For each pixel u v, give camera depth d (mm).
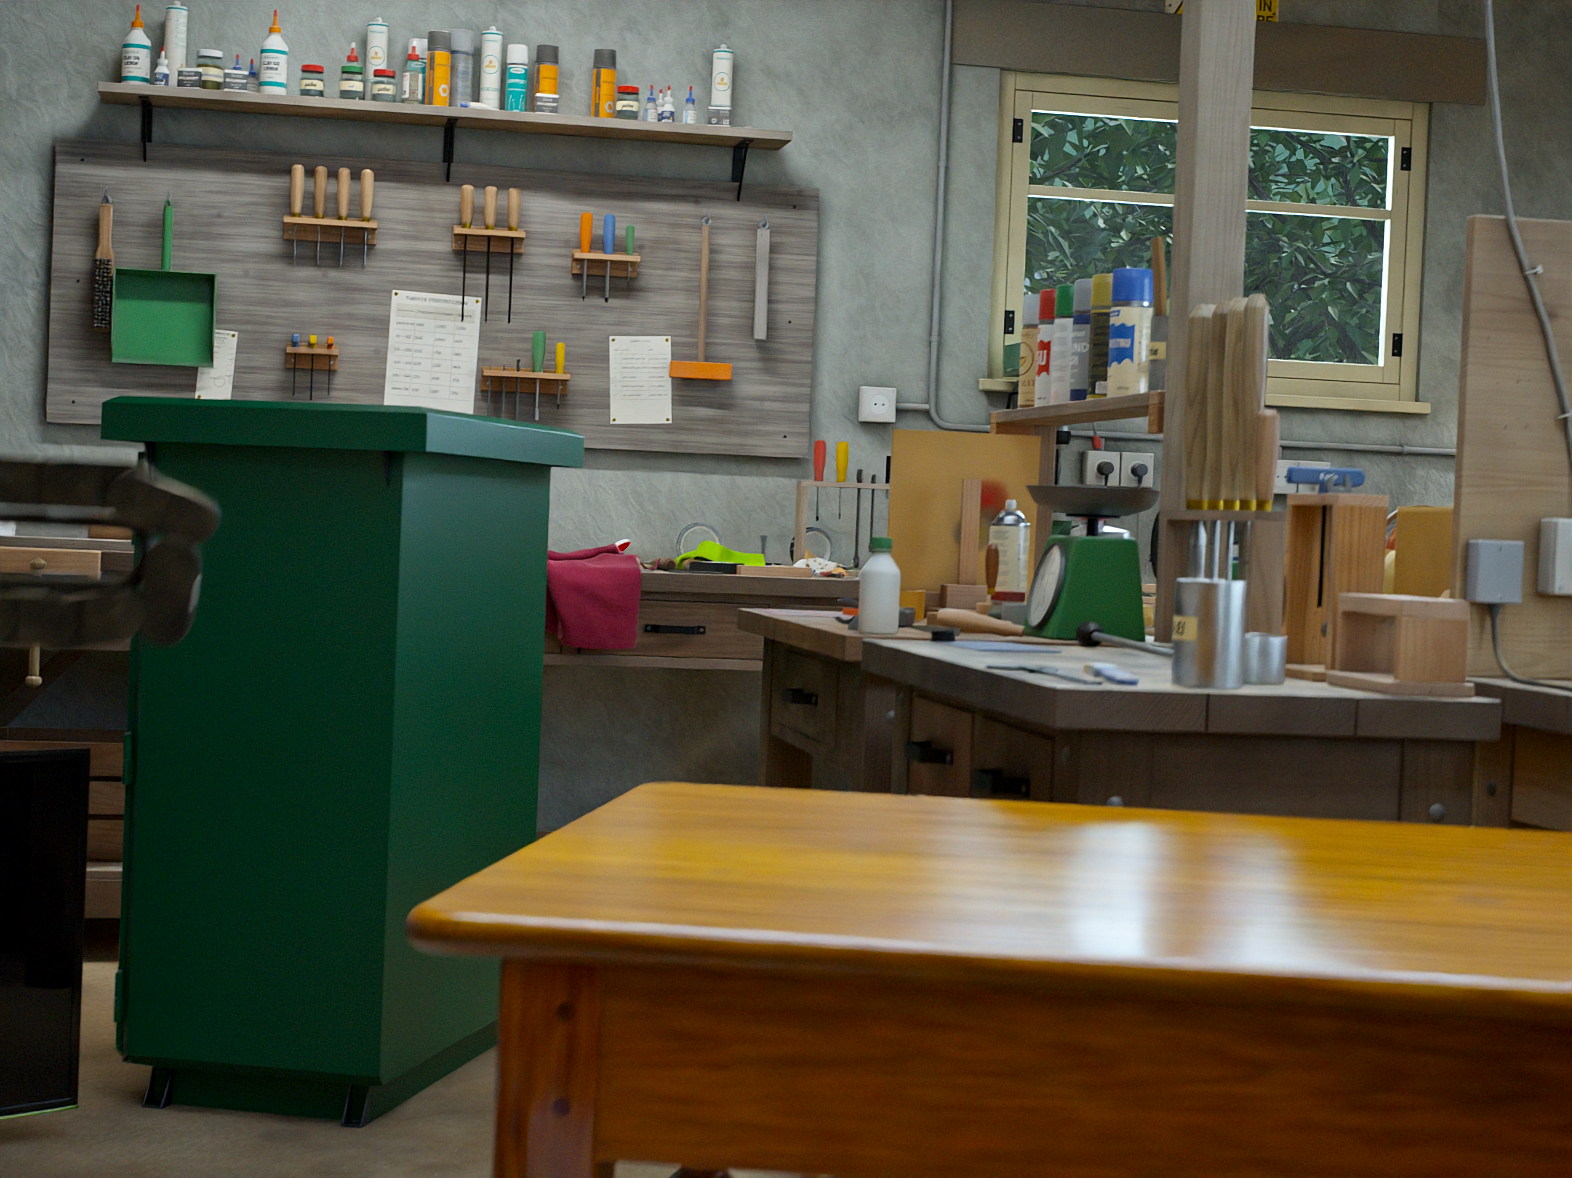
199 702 4093
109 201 5841
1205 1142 1503
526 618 4691
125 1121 4047
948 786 3077
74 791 3907
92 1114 4084
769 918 1543
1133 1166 1508
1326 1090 1494
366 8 5998
